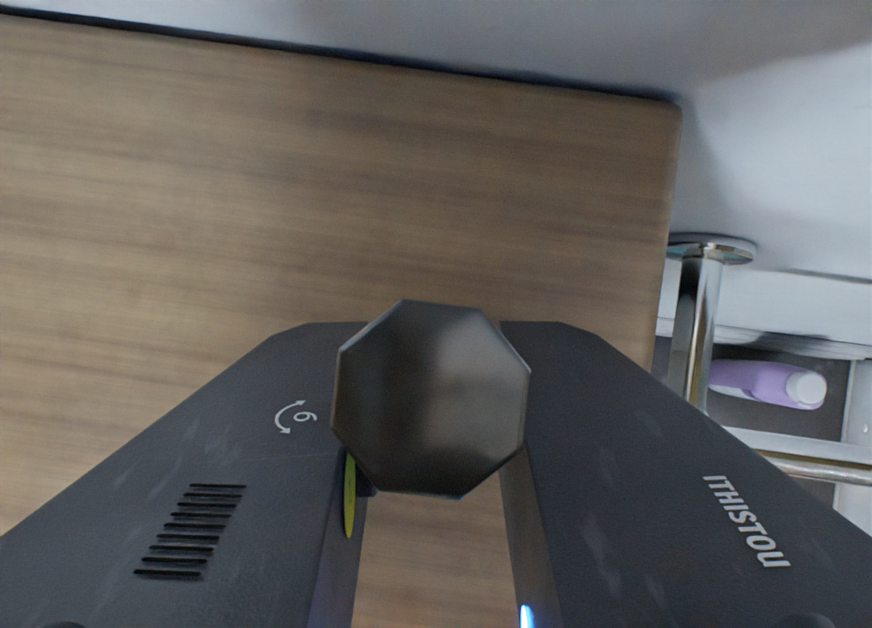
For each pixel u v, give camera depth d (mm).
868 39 128
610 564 67
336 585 78
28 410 162
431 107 163
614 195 161
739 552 68
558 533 70
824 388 758
